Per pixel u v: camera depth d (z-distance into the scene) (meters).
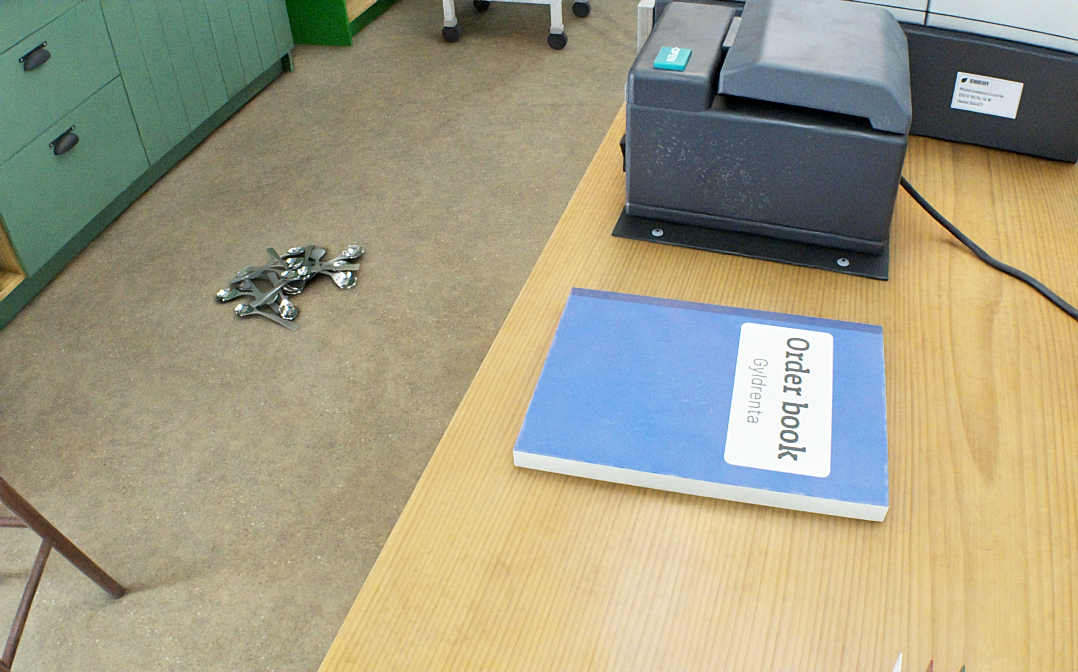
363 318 2.055
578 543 0.466
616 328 0.572
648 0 0.801
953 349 0.557
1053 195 0.689
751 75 0.573
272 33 2.949
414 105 2.862
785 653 0.408
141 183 2.557
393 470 1.704
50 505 1.665
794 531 0.461
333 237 2.314
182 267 2.260
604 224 0.685
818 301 0.602
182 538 1.597
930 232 0.656
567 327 0.576
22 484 1.709
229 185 2.560
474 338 1.980
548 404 0.525
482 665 0.414
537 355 0.578
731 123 0.601
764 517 0.470
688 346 0.555
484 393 0.554
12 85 1.932
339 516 1.625
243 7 2.762
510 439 0.524
